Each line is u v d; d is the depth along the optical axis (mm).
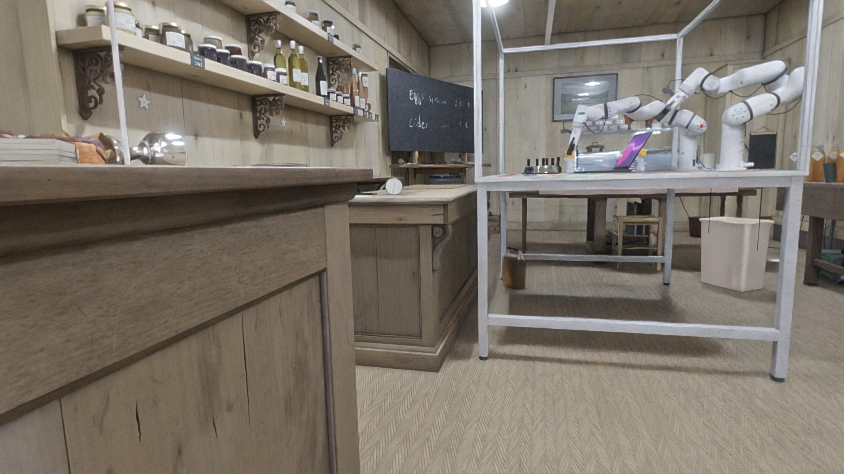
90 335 391
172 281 477
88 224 372
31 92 1624
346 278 904
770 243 5221
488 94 6740
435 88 5426
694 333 1956
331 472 871
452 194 2166
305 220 746
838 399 1753
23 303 340
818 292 3204
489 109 6765
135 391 449
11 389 332
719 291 3292
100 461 414
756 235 3223
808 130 1755
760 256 3273
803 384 1879
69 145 424
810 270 3361
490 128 6798
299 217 727
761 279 3315
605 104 2863
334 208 848
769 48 5661
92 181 350
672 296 3196
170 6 2097
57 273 363
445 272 2393
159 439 478
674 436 1540
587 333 2521
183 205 471
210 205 510
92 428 406
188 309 499
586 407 1741
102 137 854
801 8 4970
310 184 687
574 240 5799
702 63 5994
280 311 699
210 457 553
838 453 1429
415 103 5157
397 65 5545
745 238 3207
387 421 1678
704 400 1771
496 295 3335
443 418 1689
